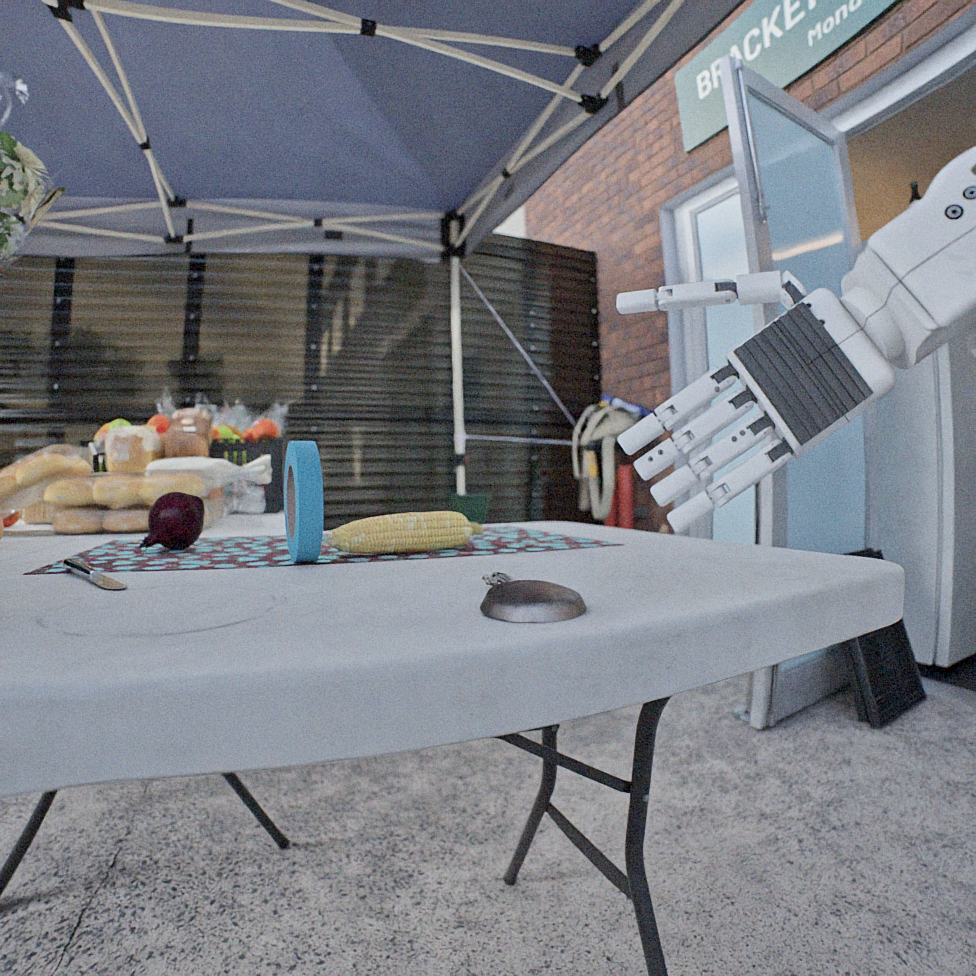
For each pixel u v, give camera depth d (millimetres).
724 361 2857
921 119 2328
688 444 347
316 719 249
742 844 1082
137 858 1015
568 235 4077
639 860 631
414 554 654
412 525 653
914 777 1247
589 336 3729
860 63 1843
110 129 1963
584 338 3937
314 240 2731
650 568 528
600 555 629
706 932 841
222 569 535
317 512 535
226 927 854
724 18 1113
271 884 980
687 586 432
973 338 301
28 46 1676
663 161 3022
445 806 1327
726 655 349
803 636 382
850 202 1979
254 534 913
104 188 2230
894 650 1721
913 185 1981
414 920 905
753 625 359
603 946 830
